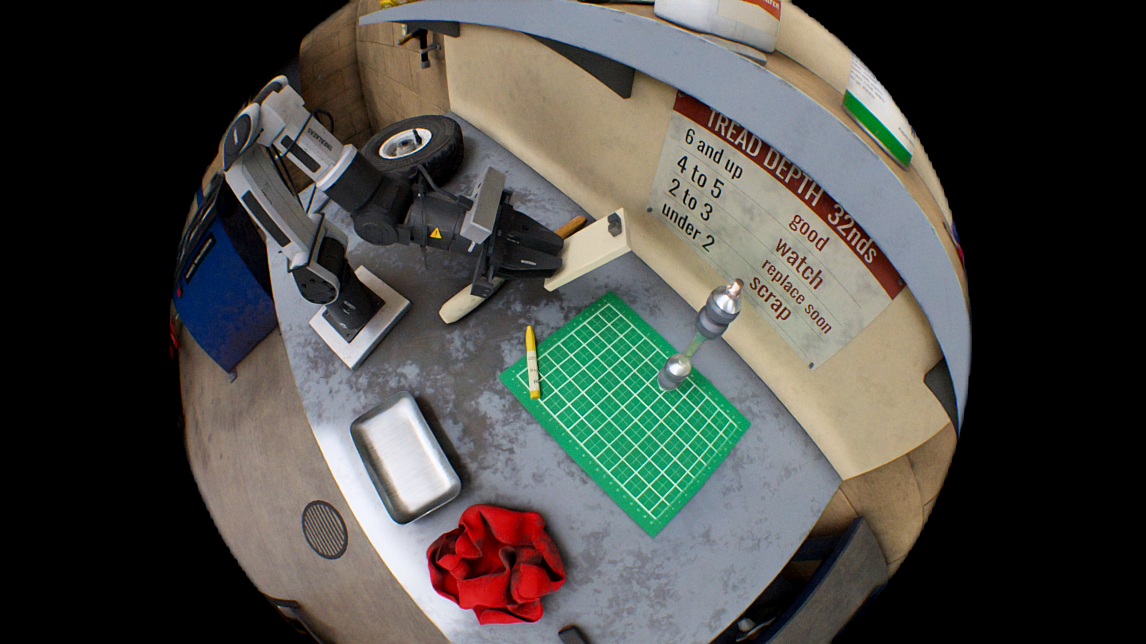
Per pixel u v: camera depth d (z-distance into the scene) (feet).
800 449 1.585
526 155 2.337
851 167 0.323
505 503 1.425
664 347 1.801
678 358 1.450
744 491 1.486
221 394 4.006
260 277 4.045
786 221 1.154
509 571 1.145
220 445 3.563
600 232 1.439
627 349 1.783
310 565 3.122
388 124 5.096
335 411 1.532
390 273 1.922
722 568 1.309
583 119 1.697
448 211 1.250
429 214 1.221
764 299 1.463
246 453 3.672
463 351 1.734
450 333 1.773
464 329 1.788
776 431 1.629
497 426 1.580
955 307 0.226
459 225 1.266
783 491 1.482
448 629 1.112
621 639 1.145
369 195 1.077
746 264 1.446
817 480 1.502
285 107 0.636
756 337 1.633
